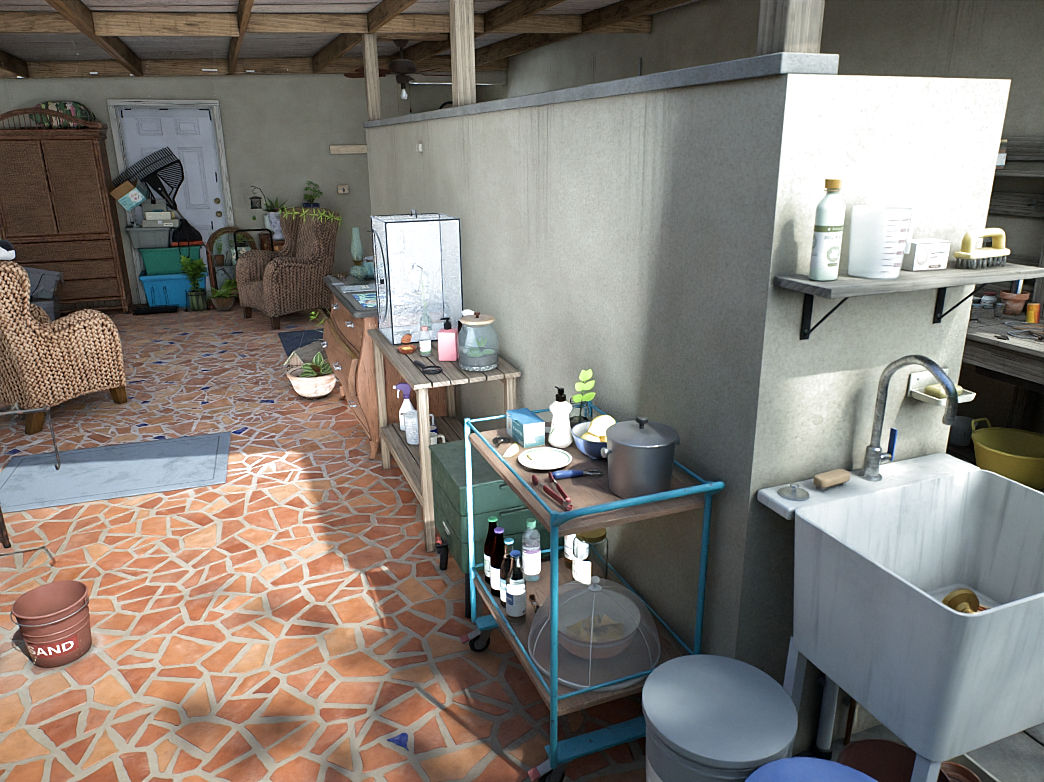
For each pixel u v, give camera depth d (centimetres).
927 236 173.4
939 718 137.3
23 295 434.4
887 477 181.1
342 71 832.7
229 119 809.1
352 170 869.7
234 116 810.1
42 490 376.9
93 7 455.1
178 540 328.7
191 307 788.4
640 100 199.6
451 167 367.4
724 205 171.7
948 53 366.3
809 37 151.4
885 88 157.5
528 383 304.1
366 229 894.3
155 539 329.7
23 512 355.8
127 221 799.4
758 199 160.6
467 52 345.6
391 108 866.1
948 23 364.4
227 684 240.2
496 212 315.0
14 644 260.8
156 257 784.3
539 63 812.5
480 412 371.8
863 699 154.2
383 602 282.7
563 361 268.4
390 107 865.4
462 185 354.3
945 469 185.1
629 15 516.7
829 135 155.7
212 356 617.7
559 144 249.6
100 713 228.5
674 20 573.2
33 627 242.2
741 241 167.6
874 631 147.7
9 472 398.4
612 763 208.2
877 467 179.1
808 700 205.5
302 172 850.7
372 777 204.2
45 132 706.5
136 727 222.8
